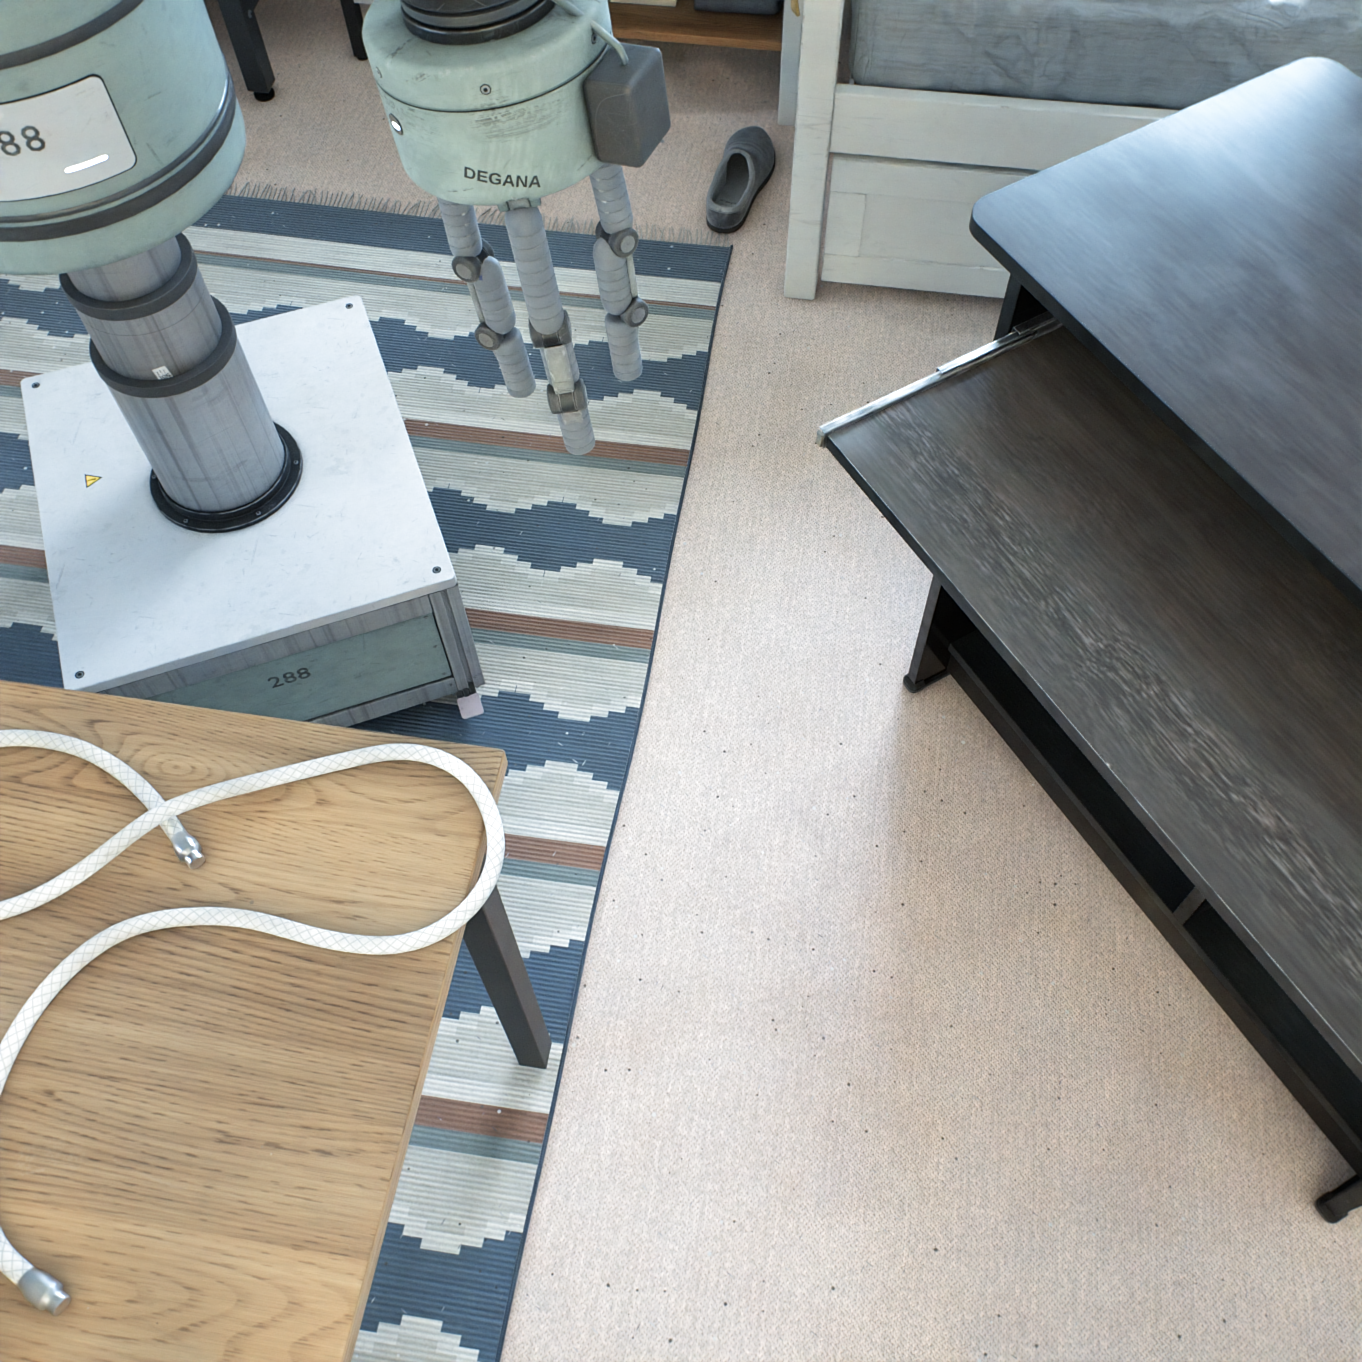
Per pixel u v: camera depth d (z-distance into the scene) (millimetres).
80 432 1787
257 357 1854
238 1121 896
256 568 1663
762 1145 1602
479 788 1009
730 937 1739
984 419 1277
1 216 1185
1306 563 1181
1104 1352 1482
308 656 1684
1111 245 1235
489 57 507
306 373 1837
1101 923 1740
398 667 1772
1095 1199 1564
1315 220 1246
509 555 2066
